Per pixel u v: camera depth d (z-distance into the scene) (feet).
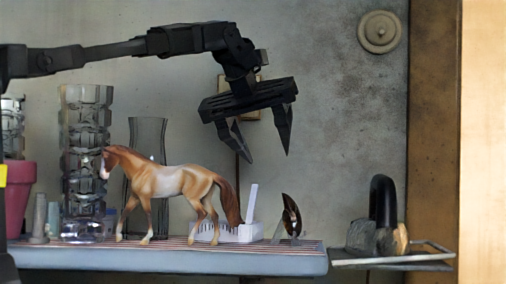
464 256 12.046
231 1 6.052
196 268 4.533
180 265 4.537
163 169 4.881
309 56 6.011
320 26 6.015
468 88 12.134
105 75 6.075
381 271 5.929
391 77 5.978
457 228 6.059
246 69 4.637
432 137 5.888
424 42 5.916
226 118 4.792
